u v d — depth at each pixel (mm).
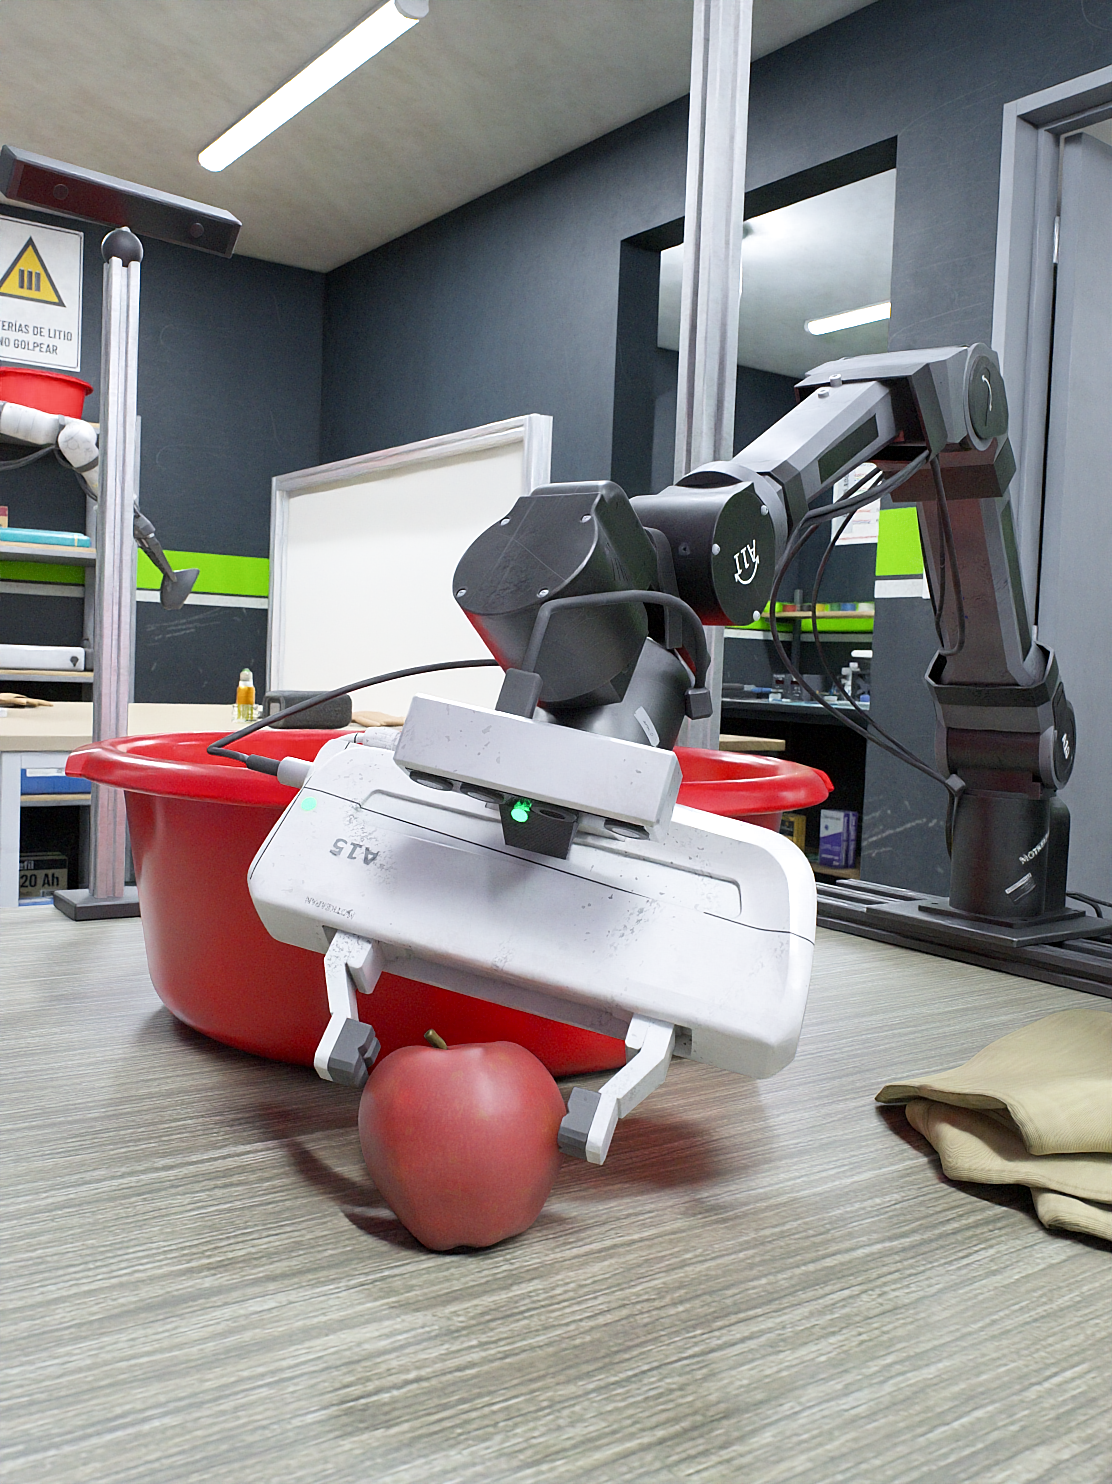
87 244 4445
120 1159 492
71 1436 317
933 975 858
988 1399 350
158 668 4682
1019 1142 496
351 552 3594
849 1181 500
